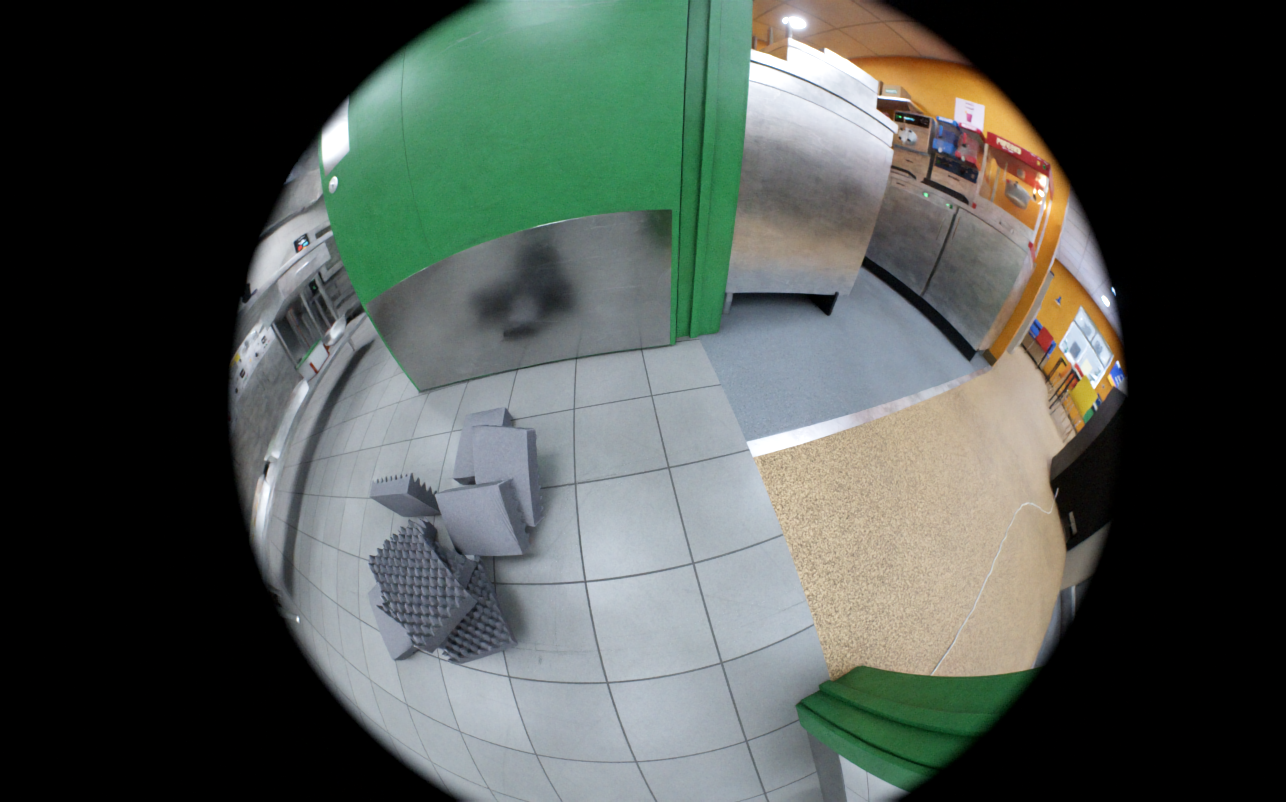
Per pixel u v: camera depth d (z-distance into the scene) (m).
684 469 0.528
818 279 0.822
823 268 0.785
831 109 0.309
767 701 0.227
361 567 0.228
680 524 0.455
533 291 0.529
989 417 0.642
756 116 0.360
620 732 0.184
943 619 0.237
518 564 0.377
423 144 0.145
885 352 0.840
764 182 0.524
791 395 0.666
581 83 0.192
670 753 0.155
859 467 0.527
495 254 0.426
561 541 0.419
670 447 0.560
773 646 0.302
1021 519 0.300
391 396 0.617
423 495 0.354
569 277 0.530
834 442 0.573
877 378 0.734
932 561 0.346
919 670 0.173
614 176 0.376
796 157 0.458
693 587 0.381
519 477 0.398
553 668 0.257
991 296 0.620
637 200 0.429
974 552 0.317
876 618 0.300
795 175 0.506
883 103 0.668
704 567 0.405
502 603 0.320
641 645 0.309
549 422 0.588
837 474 0.518
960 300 0.863
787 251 0.716
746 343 0.798
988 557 0.286
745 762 0.129
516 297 0.526
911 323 1.071
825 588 0.363
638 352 0.753
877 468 0.523
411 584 0.174
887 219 1.177
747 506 0.479
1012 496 0.377
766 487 0.504
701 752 0.156
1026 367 1.281
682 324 0.766
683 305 0.714
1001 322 0.694
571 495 0.479
